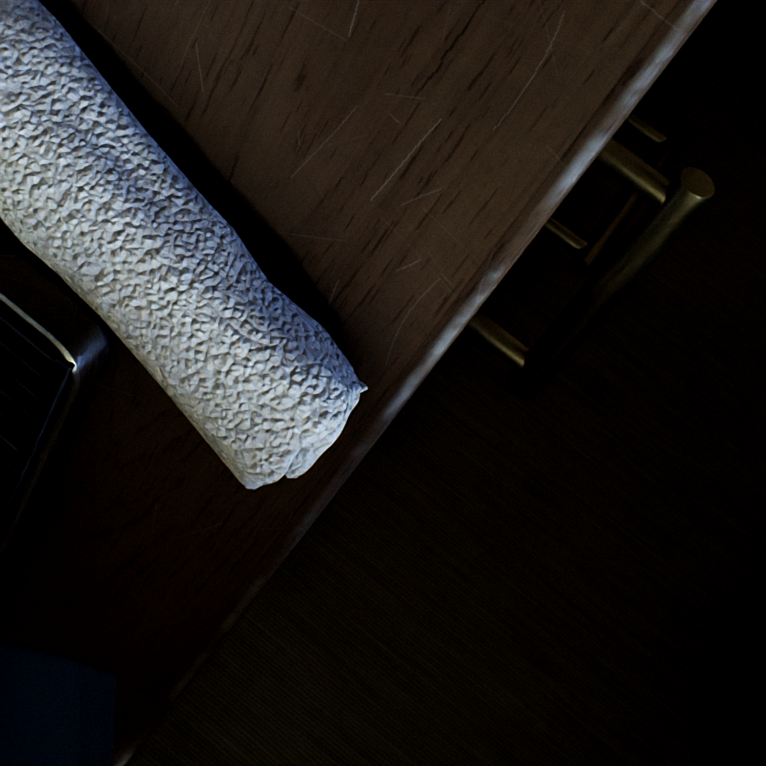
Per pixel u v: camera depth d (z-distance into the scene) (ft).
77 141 1.304
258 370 1.305
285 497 1.587
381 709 2.418
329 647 2.453
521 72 1.141
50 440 1.645
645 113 3.486
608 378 2.980
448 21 1.152
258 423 1.313
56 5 1.375
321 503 1.565
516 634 2.577
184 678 1.909
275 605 2.466
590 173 3.309
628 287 1.713
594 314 1.750
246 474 1.338
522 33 1.122
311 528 2.571
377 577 2.556
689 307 3.166
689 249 3.268
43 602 1.999
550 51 1.117
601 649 2.614
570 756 2.476
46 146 1.296
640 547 2.766
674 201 1.607
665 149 2.922
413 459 2.720
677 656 2.654
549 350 1.815
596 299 1.735
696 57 3.670
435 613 2.551
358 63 1.221
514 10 1.115
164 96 1.362
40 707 0.350
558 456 2.828
